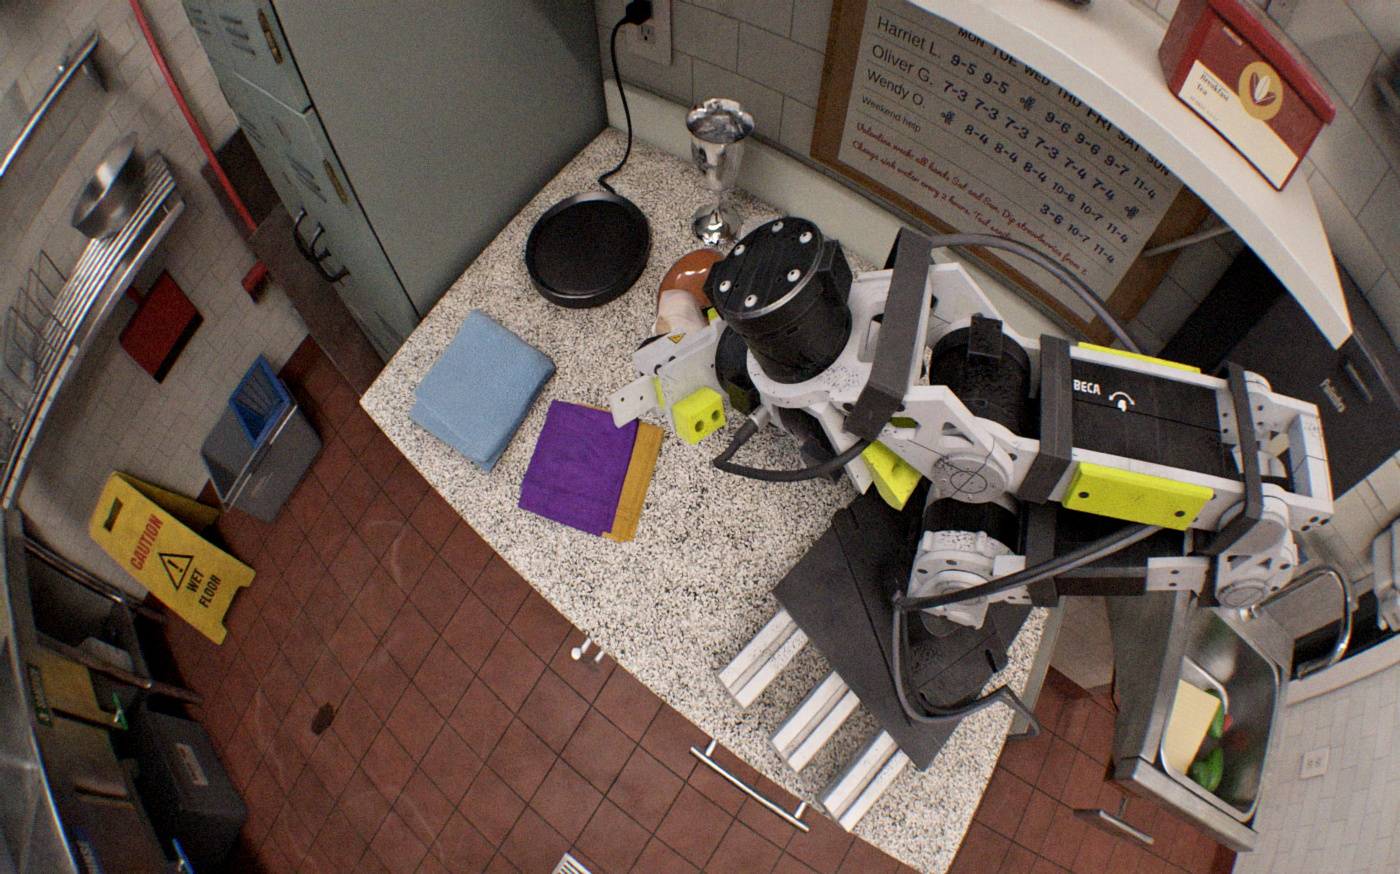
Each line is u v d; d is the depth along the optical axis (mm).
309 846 1074
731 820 1217
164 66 729
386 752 1234
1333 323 189
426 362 692
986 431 243
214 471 1317
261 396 1499
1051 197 516
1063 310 602
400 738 1256
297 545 1466
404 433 648
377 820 1147
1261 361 343
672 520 611
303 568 1436
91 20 467
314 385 1715
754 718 524
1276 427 202
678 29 691
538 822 1195
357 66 459
